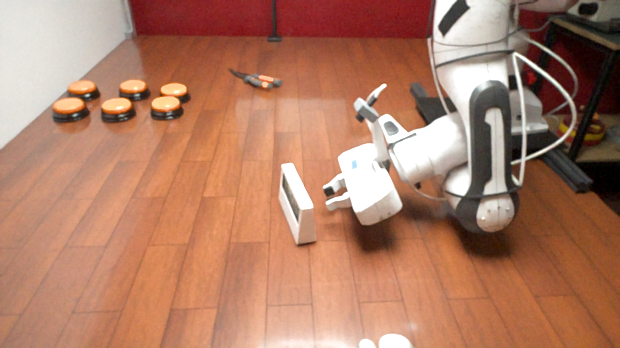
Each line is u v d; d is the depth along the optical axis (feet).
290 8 6.173
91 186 2.833
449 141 2.308
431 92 4.418
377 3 6.245
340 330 1.949
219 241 2.423
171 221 2.558
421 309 2.064
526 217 2.699
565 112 7.546
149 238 2.426
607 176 7.955
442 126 2.344
